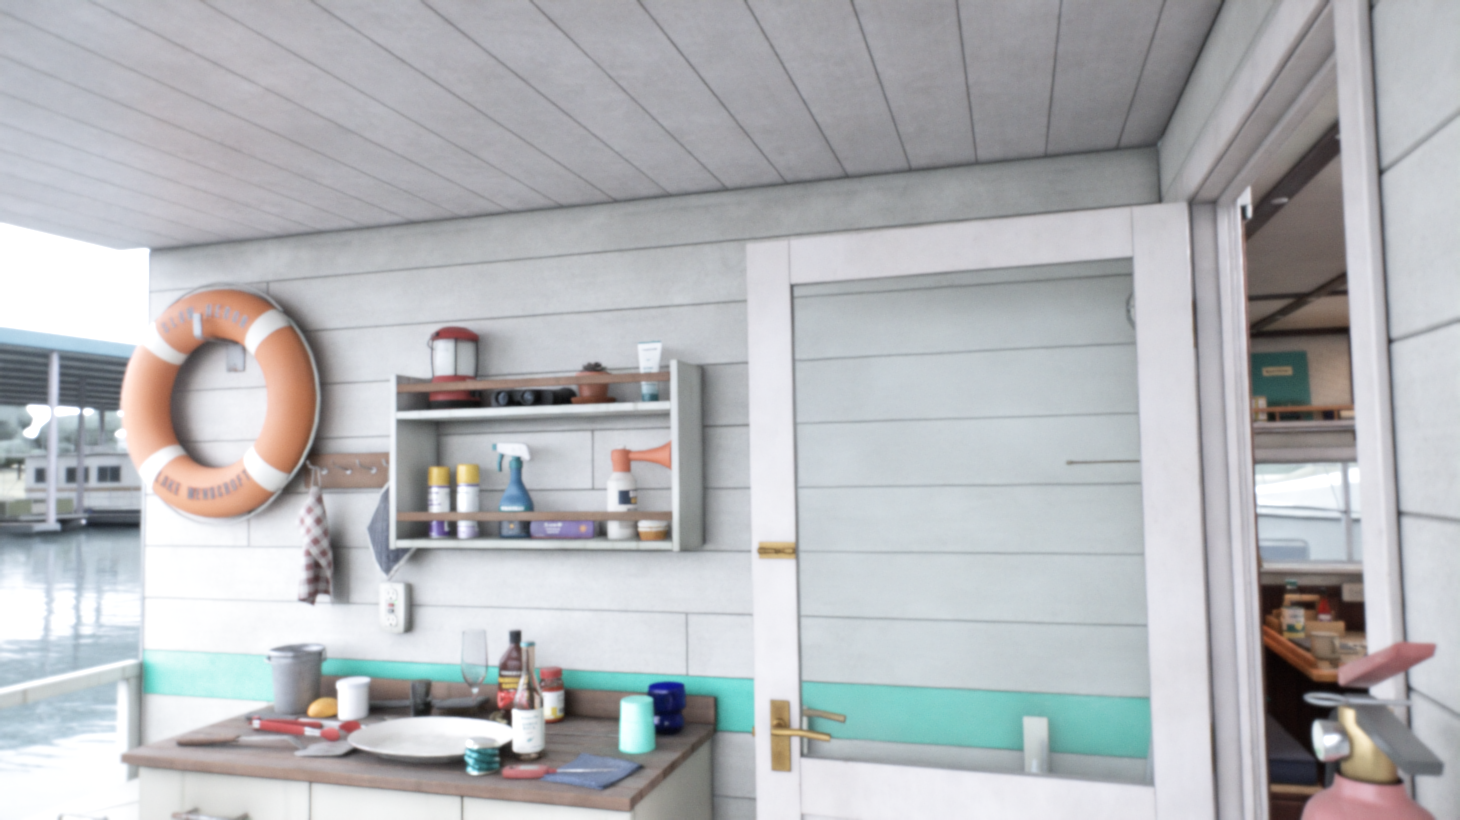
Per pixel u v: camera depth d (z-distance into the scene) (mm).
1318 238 2307
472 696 2291
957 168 2043
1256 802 1530
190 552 2586
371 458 2408
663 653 2183
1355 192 816
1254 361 4020
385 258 2450
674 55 1472
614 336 2255
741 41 1428
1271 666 3957
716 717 2140
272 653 2272
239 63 1474
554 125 1762
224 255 2600
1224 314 1567
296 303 2524
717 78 1562
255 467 2403
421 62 1481
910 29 1398
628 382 2057
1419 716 754
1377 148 800
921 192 2063
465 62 1484
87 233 2480
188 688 2566
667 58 1482
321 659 2326
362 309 2463
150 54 1436
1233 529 1548
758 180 2123
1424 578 736
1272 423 3833
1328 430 3937
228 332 2467
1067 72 1563
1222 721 1550
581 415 2215
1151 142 1916
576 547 2068
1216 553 1564
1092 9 1346
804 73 1548
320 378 2490
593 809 1705
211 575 2562
